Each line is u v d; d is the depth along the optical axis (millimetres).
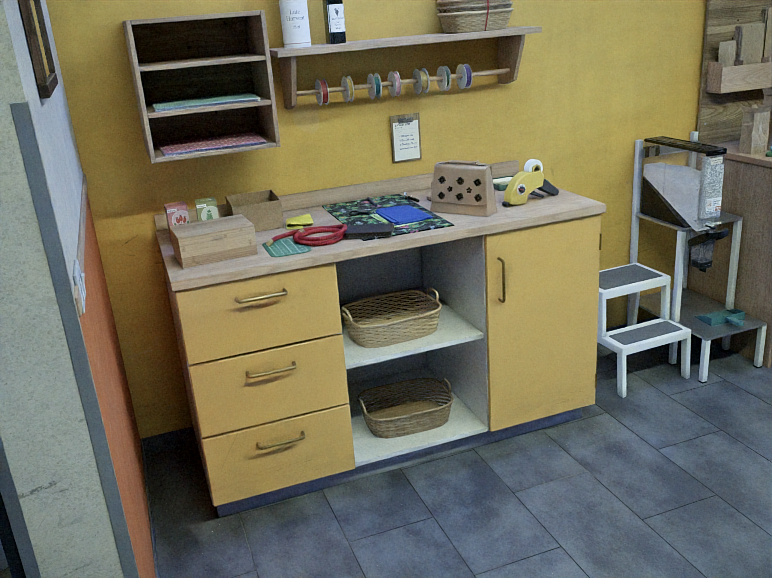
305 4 2533
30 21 1445
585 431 2911
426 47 2863
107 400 1712
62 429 1431
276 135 2477
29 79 1368
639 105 3275
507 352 2691
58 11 2406
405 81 2767
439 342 2622
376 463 2729
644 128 3322
